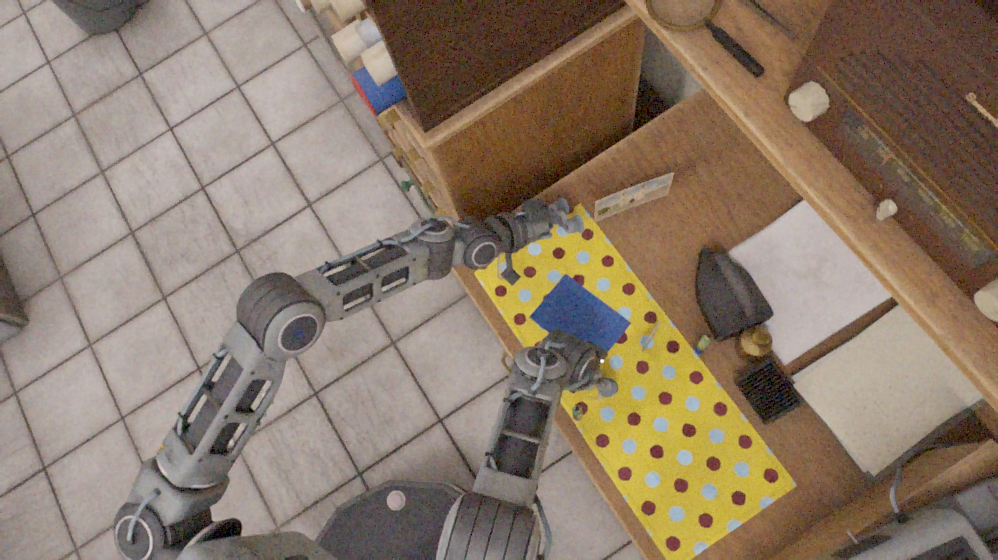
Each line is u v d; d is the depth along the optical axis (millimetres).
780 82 861
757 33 884
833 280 1201
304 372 2179
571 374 951
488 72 1082
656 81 1737
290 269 2287
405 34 909
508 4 974
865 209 801
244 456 2128
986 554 803
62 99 2615
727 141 1324
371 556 1745
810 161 827
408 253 1044
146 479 959
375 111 1087
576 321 1260
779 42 877
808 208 1239
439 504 1759
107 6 2575
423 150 1236
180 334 2273
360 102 2435
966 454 947
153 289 2334
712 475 1157
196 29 2625
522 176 1430
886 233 790
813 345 1189
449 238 1069
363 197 2326
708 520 1139
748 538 1124
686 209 1296
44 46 2702
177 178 2447
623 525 1156
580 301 1270
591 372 965
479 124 1171
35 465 2211
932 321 756
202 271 2328
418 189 2022
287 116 2459
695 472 1162
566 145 1425
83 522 2136
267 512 2069
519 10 999
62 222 2459
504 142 1270
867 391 1143
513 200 1504
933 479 936
